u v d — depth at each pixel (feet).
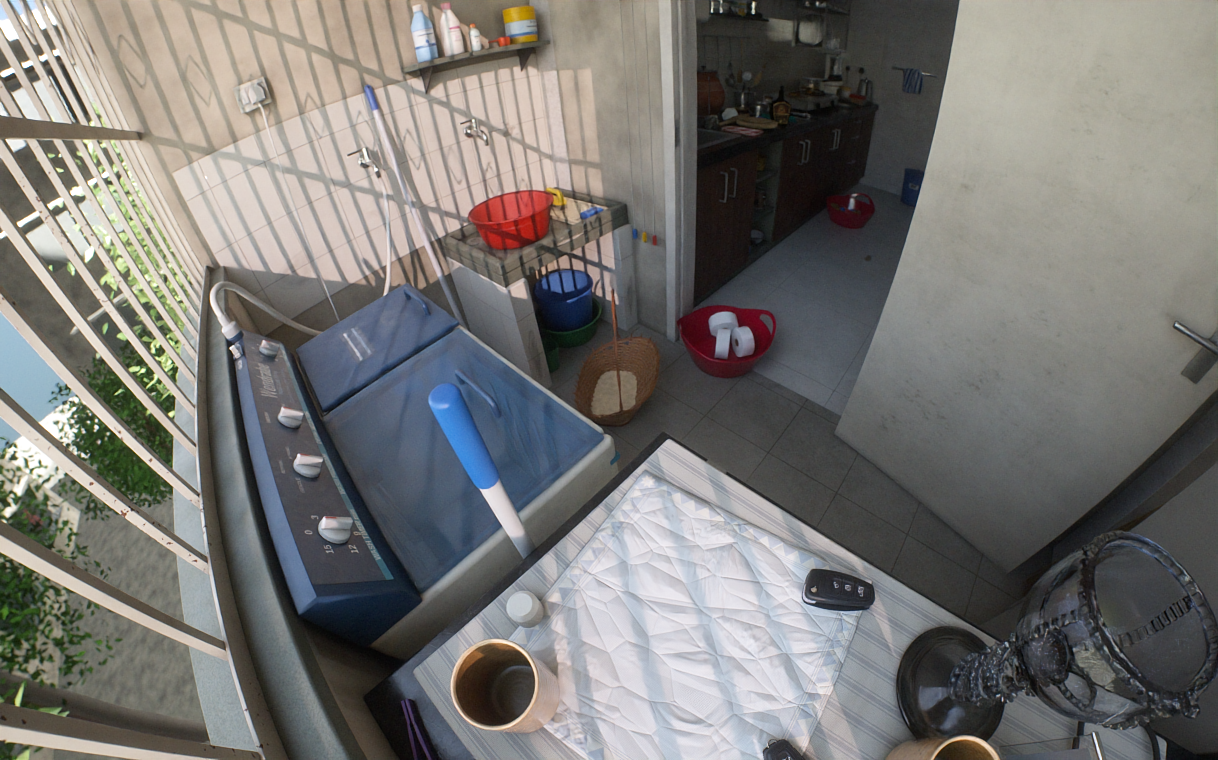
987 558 3.640
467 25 4.200
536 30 4.510
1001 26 1.731
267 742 0.668
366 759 0.777
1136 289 1.727
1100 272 1.922
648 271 6.254
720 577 1.355
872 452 4.686
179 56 2.171
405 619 1.466
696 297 7.008
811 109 8.002
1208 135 1.017
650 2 3.622
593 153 5.592
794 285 7.774
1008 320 2.715
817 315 7.043
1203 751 0.526
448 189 5.226
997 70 1.924
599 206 5.935
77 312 0.839
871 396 4.381
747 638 1.192
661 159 4.890
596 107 5.044
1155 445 1.846
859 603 1.181
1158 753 0.538
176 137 2.509
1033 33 1.590
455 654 1.193
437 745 0.997
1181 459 1.951
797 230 9.594
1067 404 2.458
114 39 1.665
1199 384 1.478
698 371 6.205
